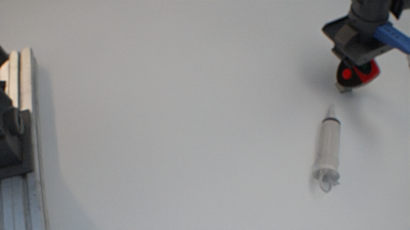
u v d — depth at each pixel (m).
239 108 0.607
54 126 0.577
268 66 0.645
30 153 0.506
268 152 0.580
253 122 0.599
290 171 0.571
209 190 0.551
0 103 0.383
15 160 0.486
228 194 0.551
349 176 0.574
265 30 0.681
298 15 0.706
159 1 0.696
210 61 0.641
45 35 0.650
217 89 0.619
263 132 0.593
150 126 0.585
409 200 0.566
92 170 0.553
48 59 0.628
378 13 0.458
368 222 0.548
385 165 0.587
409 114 0.632
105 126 0.581
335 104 0.625
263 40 0.670
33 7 0.681
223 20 0.684
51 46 0.640
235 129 0.592
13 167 0.497
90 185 0.544
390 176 0.580
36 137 0.537
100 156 0.562
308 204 0.553
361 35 0.508
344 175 0.574
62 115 0.585
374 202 0.561
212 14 0.689
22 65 0.580
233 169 0.566
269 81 0.633
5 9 0.679
